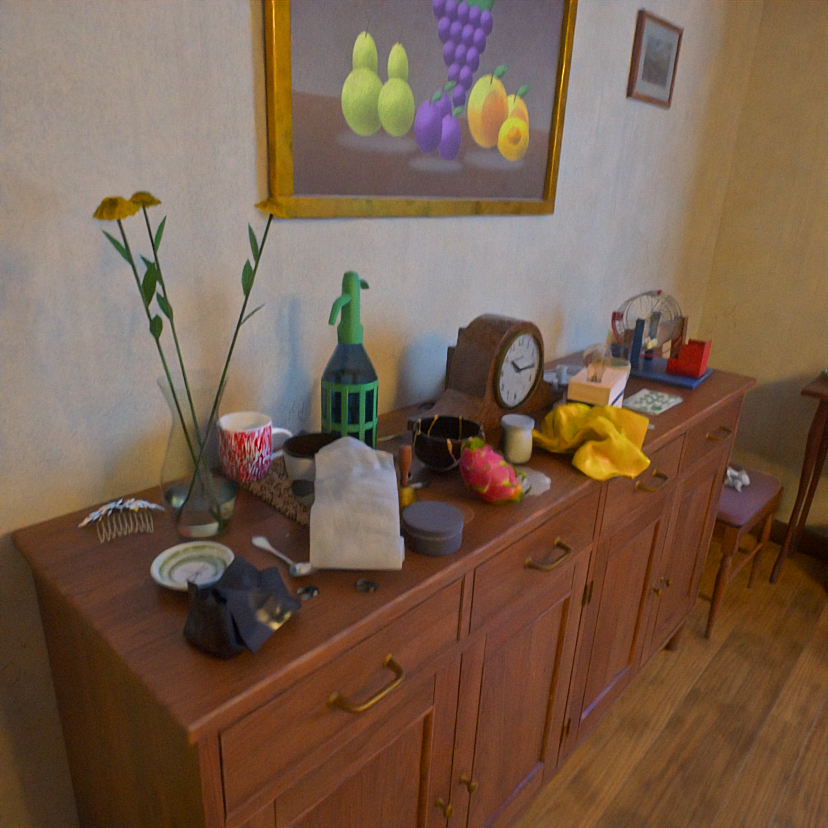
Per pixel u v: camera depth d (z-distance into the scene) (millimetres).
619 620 1502
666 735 1738
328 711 748
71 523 888
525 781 1308
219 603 633
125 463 982
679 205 2265
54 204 818
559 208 1695
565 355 1935
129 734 754
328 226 1149
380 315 1306
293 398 1194
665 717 1797
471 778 1097
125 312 921
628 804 1538
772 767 1656
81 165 829
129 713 735
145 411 984
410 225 1301
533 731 1279
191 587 665
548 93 1512
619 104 1780
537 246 1665
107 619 704
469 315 1528
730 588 2399
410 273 1338
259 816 706
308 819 788
